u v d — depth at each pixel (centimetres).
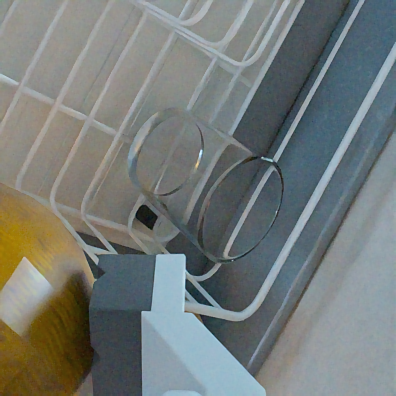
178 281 11.0
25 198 12.1
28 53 44.3
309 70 66.7
